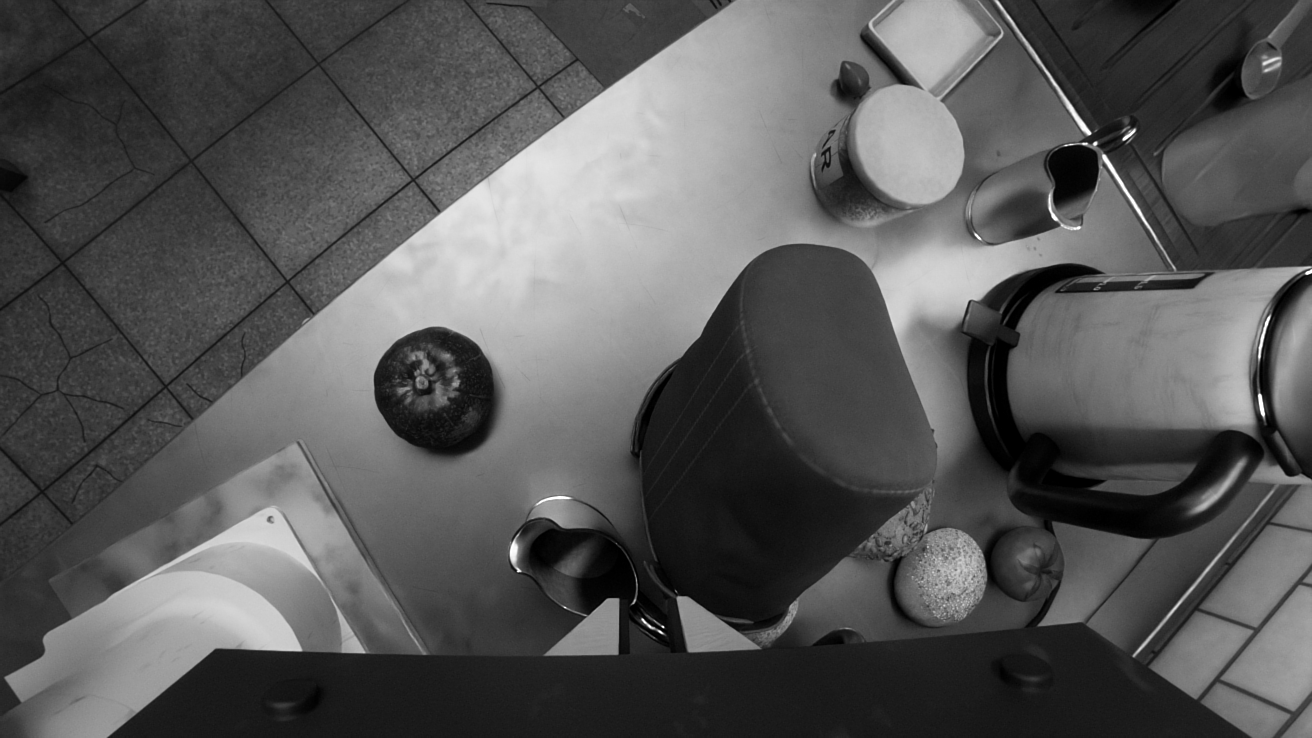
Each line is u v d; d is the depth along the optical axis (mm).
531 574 357
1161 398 362
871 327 295
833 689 75
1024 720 66
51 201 1118
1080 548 536
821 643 452
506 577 450
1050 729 64
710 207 474
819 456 257
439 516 441
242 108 1180
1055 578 481
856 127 413
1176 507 320
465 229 443
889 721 68
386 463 435
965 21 509
